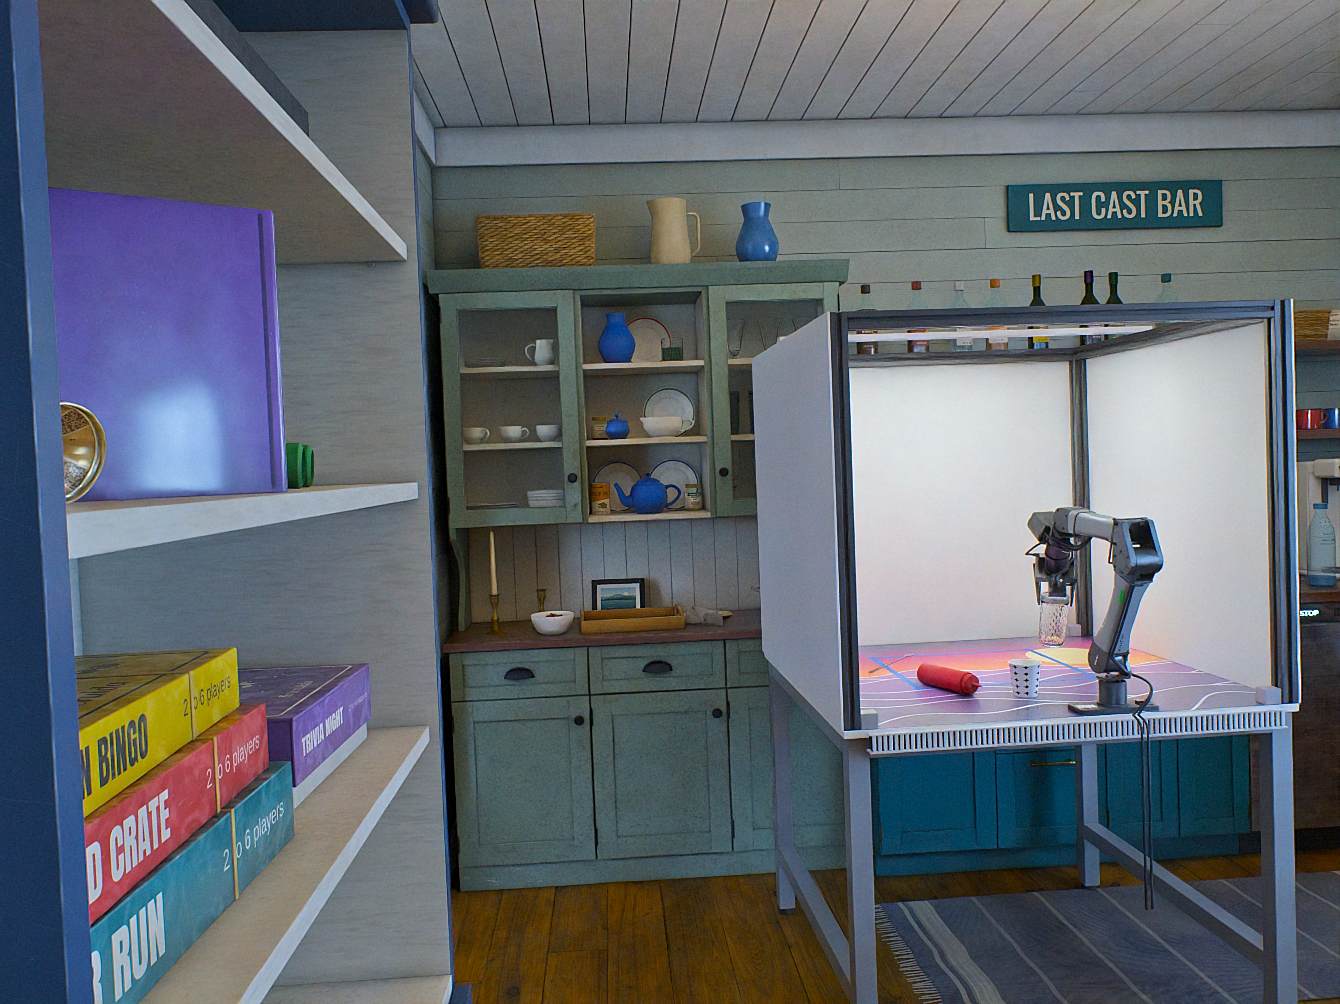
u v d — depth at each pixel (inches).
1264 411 96.96
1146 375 116.78
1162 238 160.69
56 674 14.37
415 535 44.89
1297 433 151.73
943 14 120.51
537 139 154.04
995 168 158.89
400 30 44.23
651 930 125.61
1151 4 120.00
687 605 156.64
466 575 151.65
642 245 156.17
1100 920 122.95
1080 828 132.18
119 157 28.86
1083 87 146.85
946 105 152.21
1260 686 94.97
